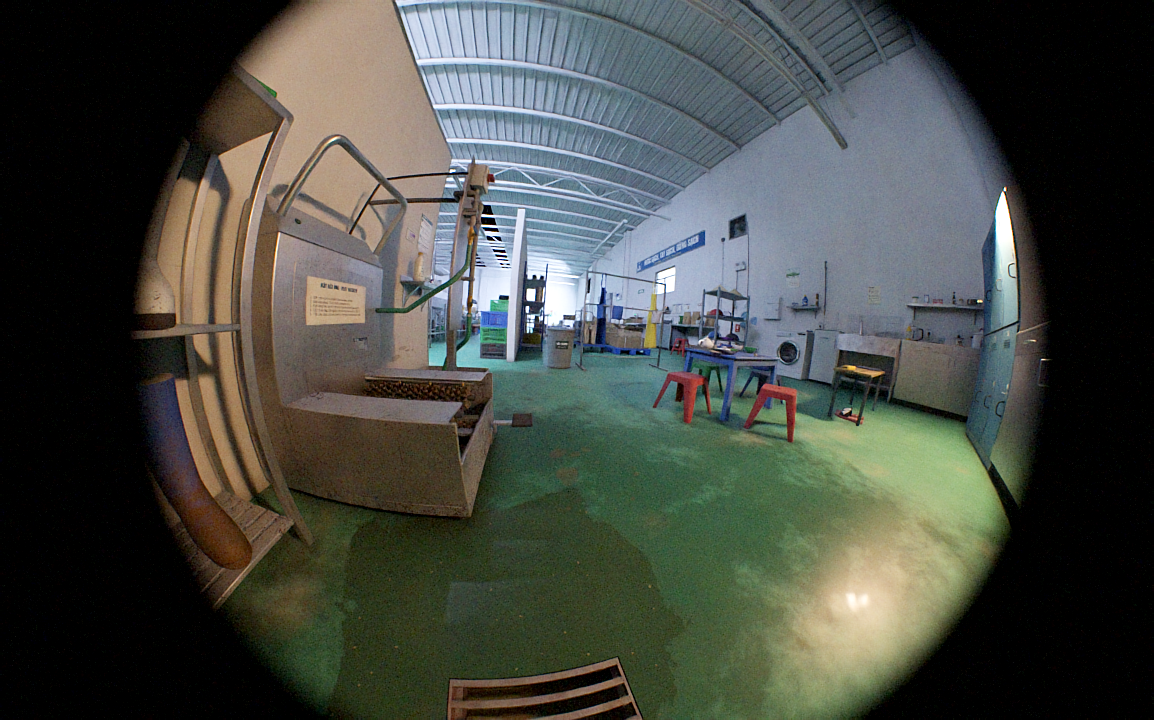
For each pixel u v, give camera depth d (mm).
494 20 1380
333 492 342
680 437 1102
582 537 487
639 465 846
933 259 979
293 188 224
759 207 3880
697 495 653
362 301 629
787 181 3066
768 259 3866
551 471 772
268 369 258
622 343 4683
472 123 3846
